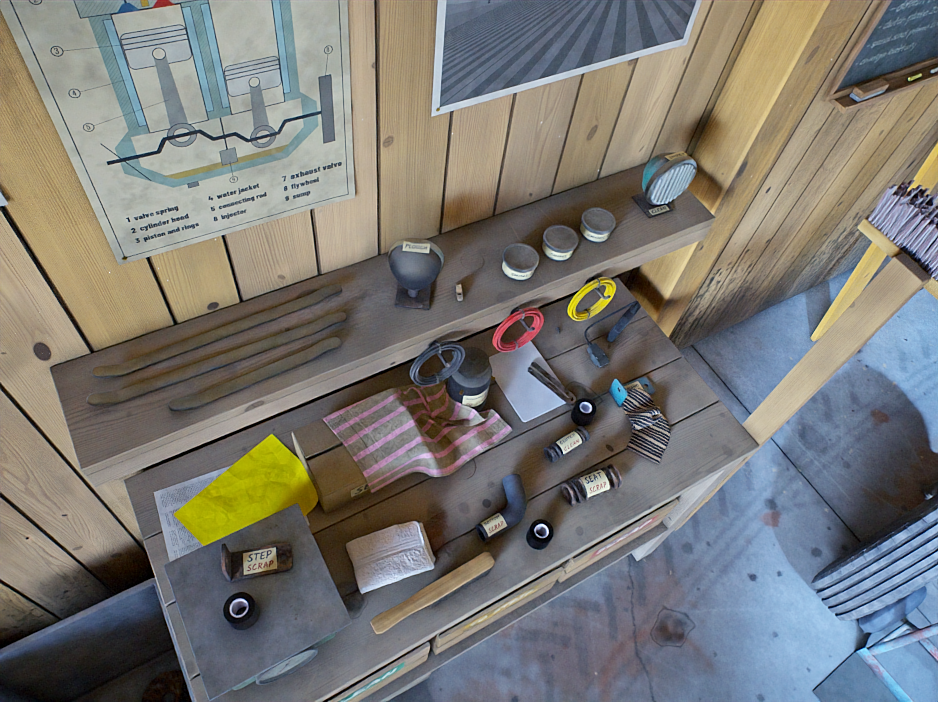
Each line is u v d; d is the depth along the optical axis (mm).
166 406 1239
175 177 1085
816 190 2460
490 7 1143
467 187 1469
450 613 1523
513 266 1457
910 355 3203
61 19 841
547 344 1954
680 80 1566
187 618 1303
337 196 1291
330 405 1775
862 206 2837
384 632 1488
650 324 2034
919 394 3084
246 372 1294
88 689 2066
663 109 1614
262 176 1169
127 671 2116
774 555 2593
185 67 958
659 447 1805
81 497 1623
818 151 2221
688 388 1922
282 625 1313
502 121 1369
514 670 2276
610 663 2320
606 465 1764
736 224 2333
